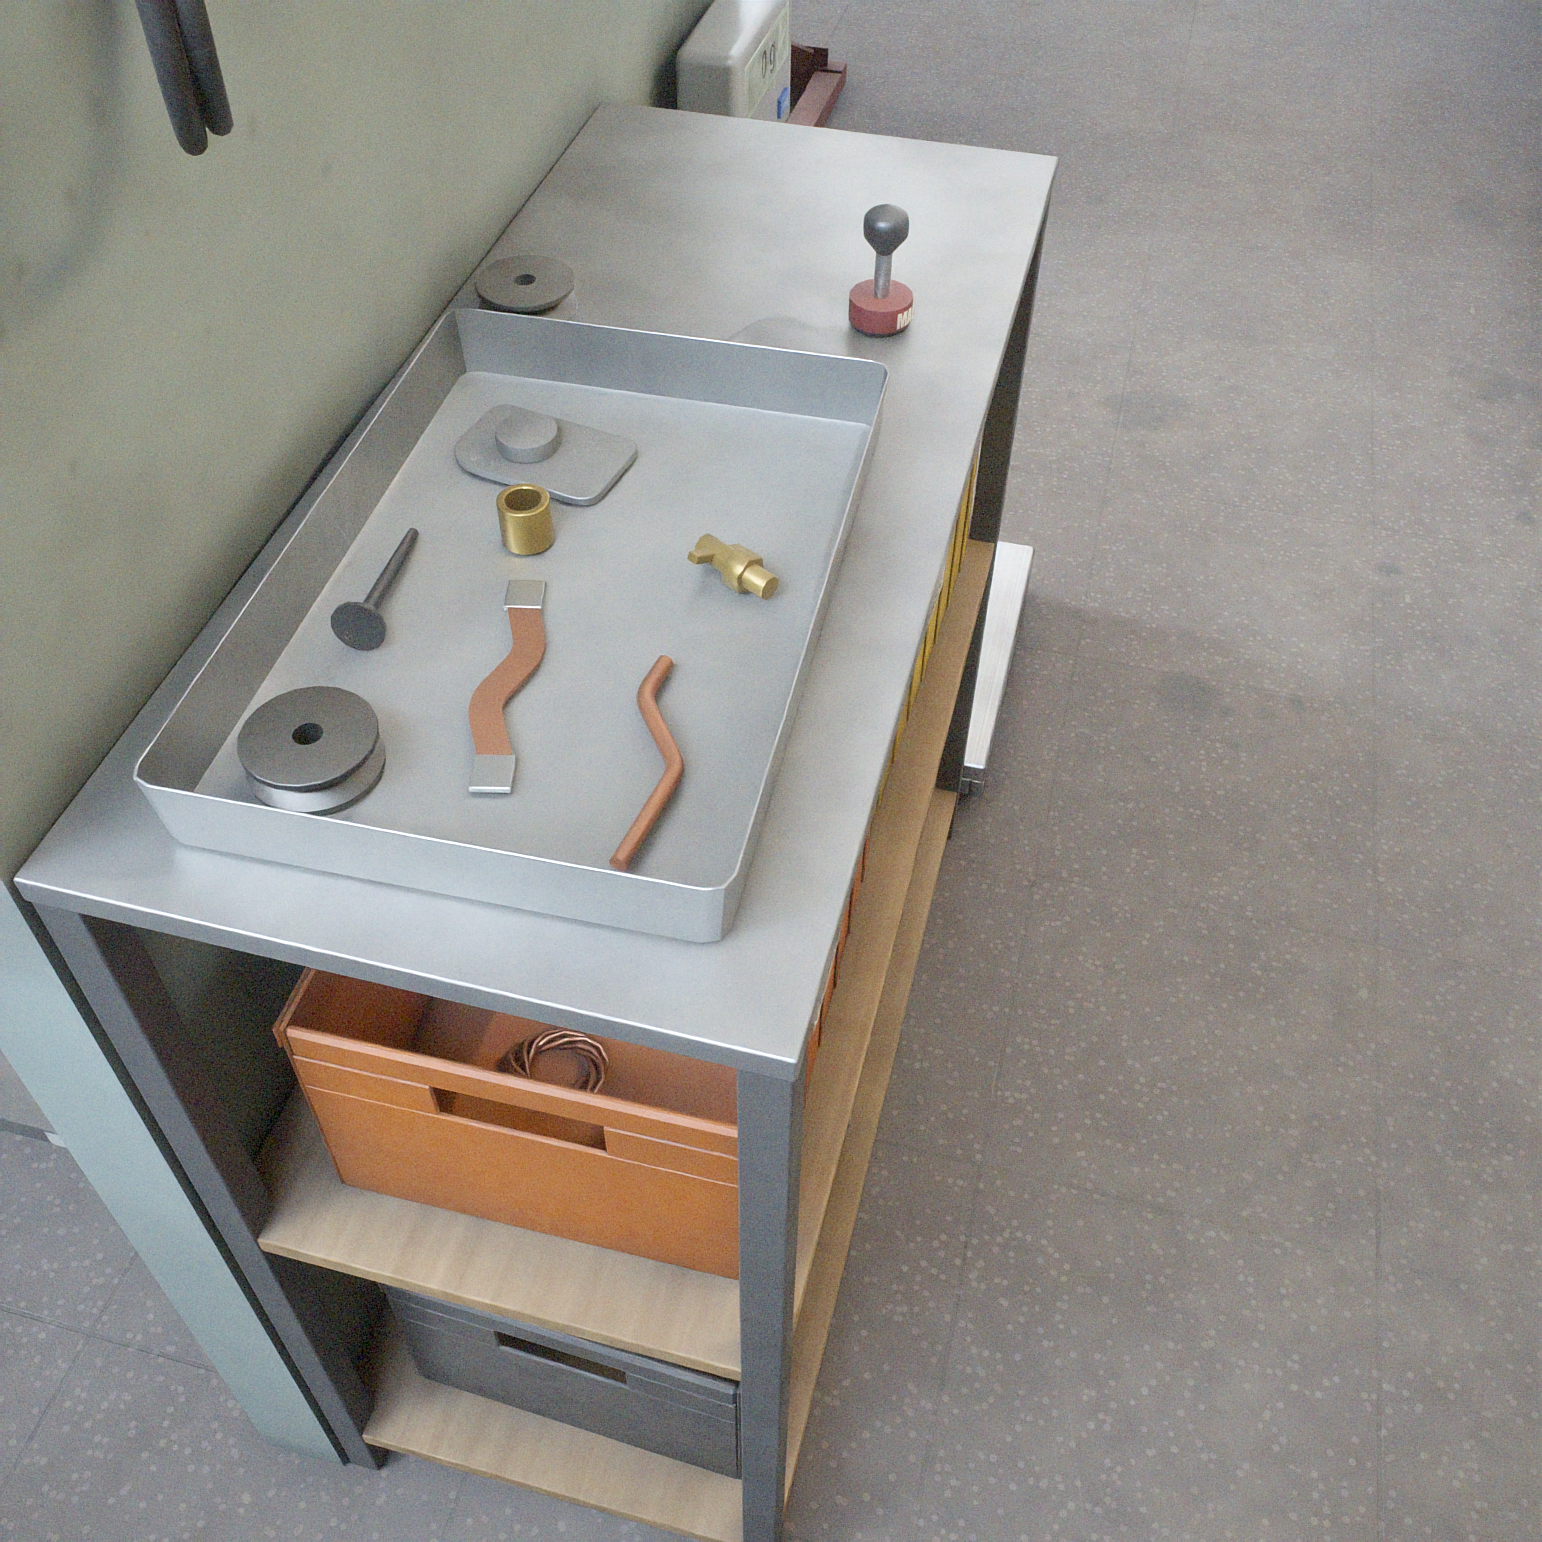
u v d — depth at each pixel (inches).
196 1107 36.29
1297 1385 56.66
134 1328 58.07
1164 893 72.19
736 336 42.78
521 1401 51.75
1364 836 74.57
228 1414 55.92
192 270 31.84
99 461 30.08
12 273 26.72
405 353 42.18
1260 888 72.40
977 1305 58.70
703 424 39.84
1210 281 109.57
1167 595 86.57
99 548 30.62
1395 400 99.57
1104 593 86.68
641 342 39.57
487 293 42.51
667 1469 51.25
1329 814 75.53
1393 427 97.54
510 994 27.95
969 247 46.11
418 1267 40.42
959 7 142.57
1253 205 117.10
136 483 31.39
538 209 47.66
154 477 31.96
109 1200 41.12
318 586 35.02
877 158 49.98
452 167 42.77
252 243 33.81
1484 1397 56.37
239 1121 41.46
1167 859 73.59
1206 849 74.01
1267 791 76.55
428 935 28.83
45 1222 60.97
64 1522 53.42
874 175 49.19
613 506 37.52
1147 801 76.09
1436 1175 62.40
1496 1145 63.31
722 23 58.23
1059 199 117.71
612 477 37.78
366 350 39.94
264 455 36.03
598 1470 51.23
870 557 36.31
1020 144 123.90
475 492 37.89
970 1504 53.85
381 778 31.44
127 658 32.27
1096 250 112.50
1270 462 95.03
